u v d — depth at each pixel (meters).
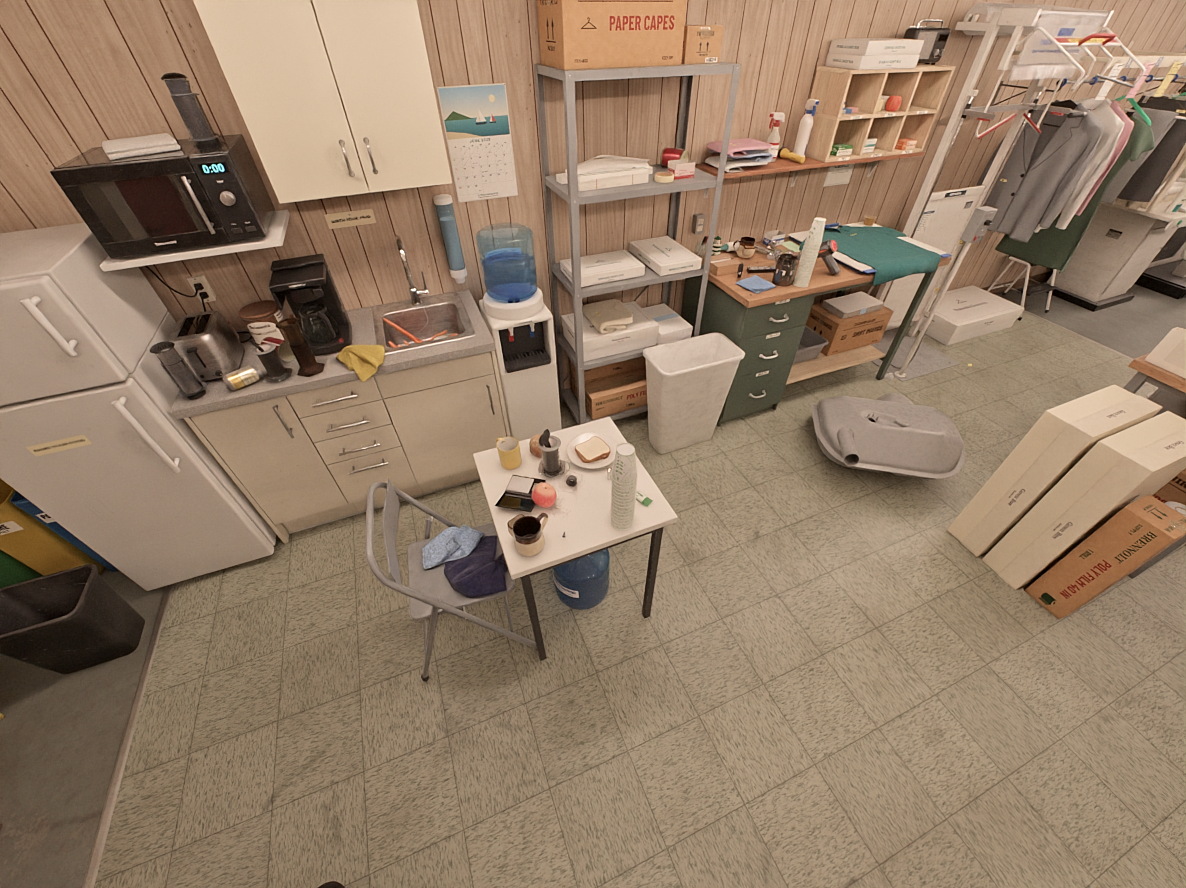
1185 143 3.201
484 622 1.704
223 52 1.406
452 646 1.996
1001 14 2.299
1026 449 1.967
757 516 2.497
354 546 2.373
